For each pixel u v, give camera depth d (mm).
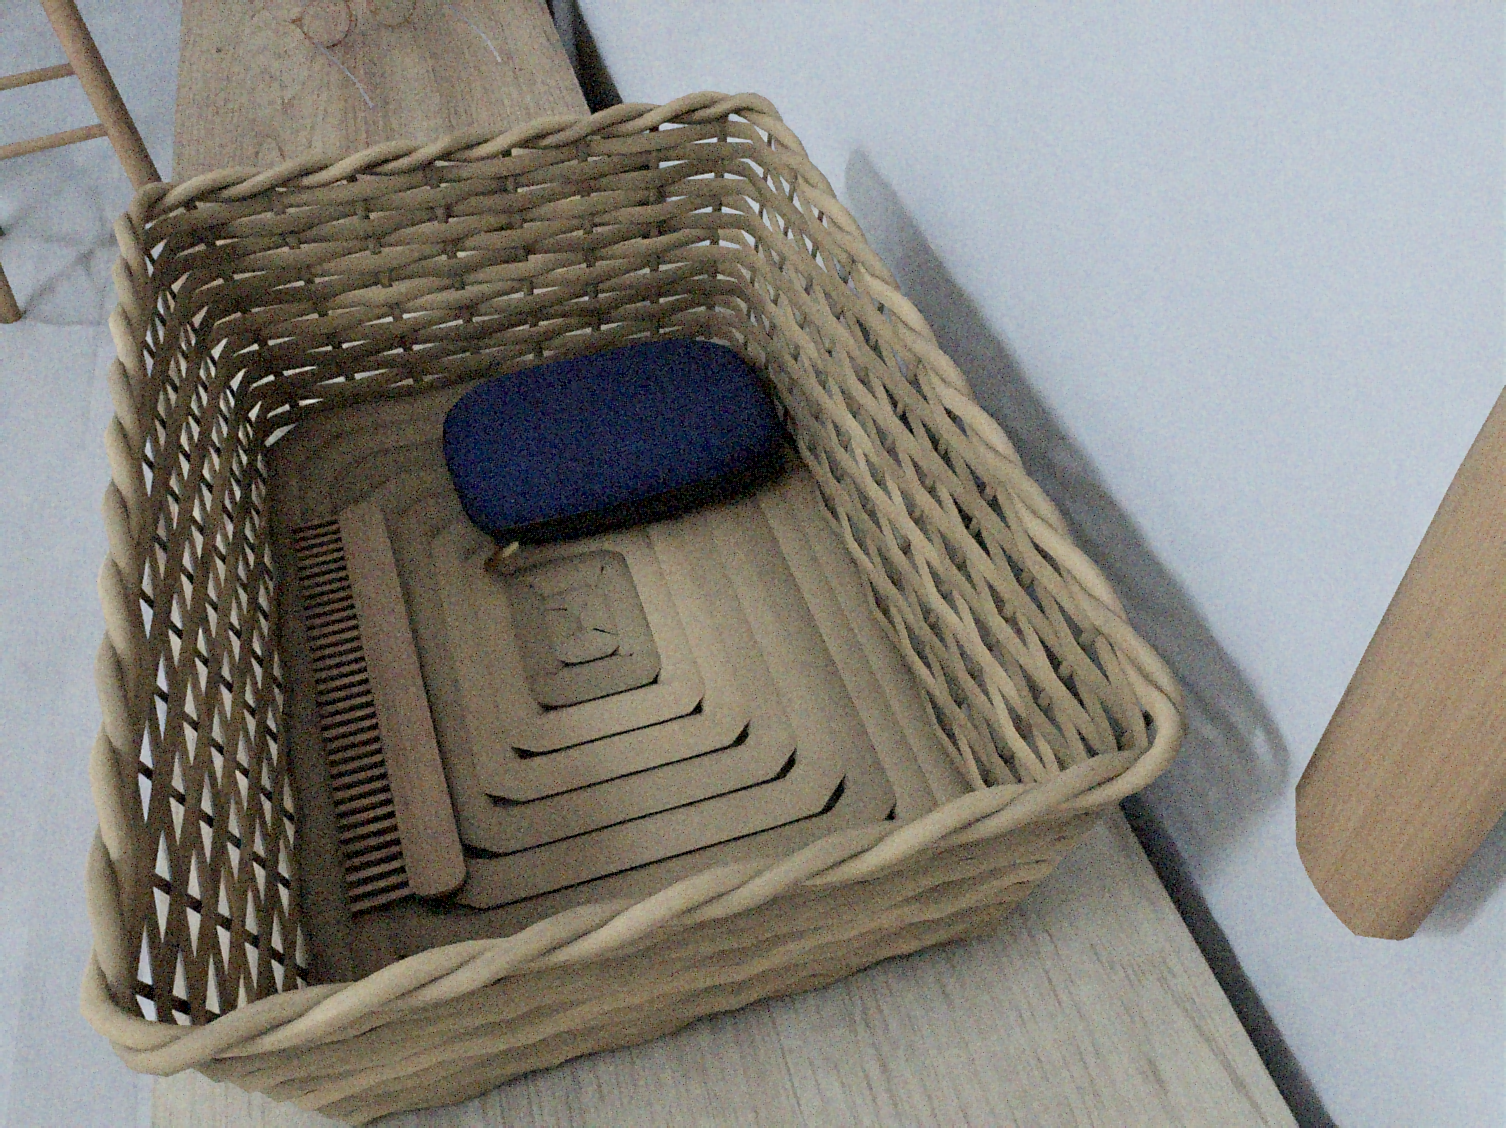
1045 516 356
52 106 2114
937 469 410
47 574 1379
